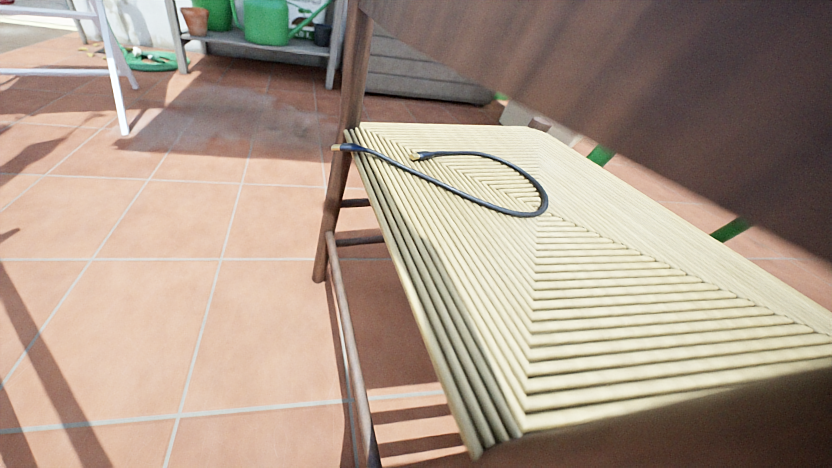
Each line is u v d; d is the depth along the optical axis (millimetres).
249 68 1848
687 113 54
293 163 1035
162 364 485
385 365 534
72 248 636
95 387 448
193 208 786
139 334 517
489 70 98
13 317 510
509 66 90
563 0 74
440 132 410
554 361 165
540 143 429
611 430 73
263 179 934
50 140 940
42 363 463
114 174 851
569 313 193
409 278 202
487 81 99
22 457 380
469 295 195
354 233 797
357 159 323
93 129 1027
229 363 501
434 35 125
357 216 855
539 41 80
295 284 643
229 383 477
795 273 935
